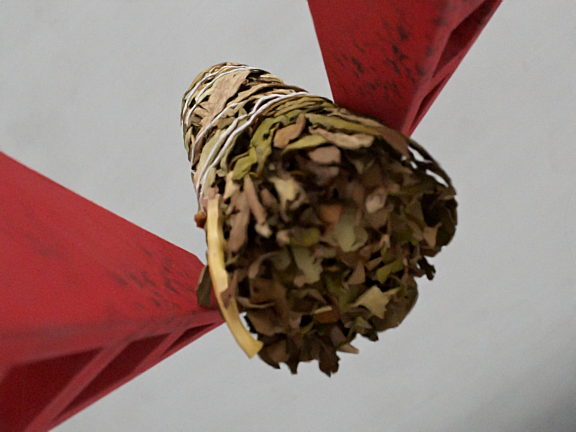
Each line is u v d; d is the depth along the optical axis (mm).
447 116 209
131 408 265
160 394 260
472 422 259
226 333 246
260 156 53
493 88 204
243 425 264
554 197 218
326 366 53
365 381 252
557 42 196
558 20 193
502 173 216
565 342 242
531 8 192
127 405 264
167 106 213
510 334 241
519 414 257
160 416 265
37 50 206
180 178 222
